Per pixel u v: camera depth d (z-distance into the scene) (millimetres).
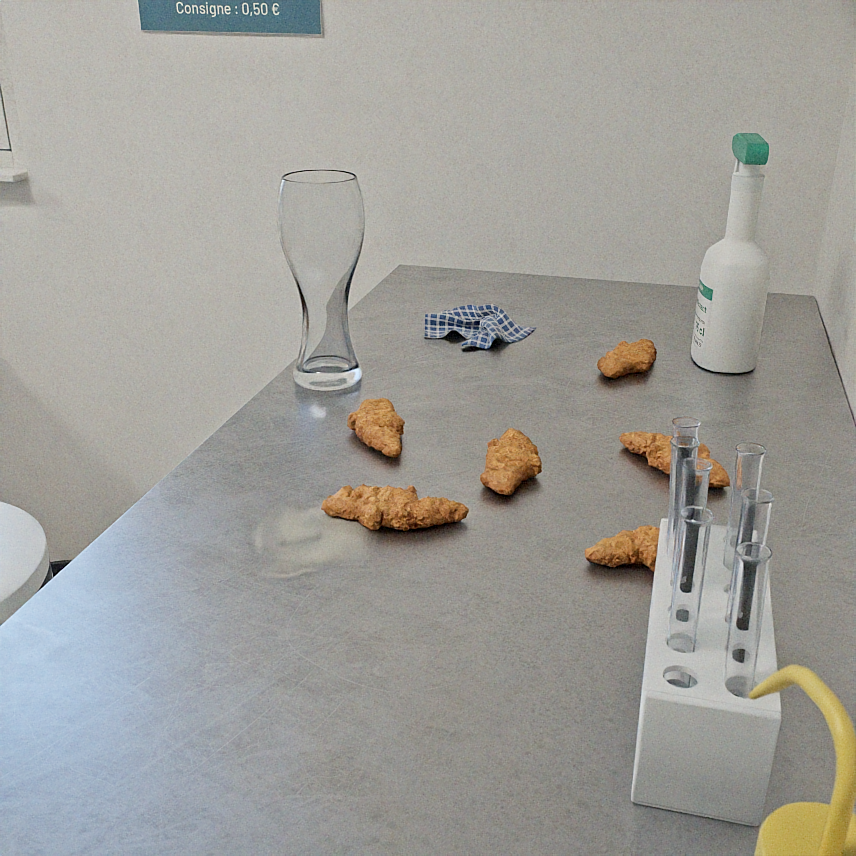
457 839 513
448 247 1553
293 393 1059
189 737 580
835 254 1270
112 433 1872
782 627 682
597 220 1477
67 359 1828
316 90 1504
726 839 514
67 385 1853
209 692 616
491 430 976
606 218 1472
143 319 1751
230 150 1579
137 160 1627
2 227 1746
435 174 1511
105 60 1570
